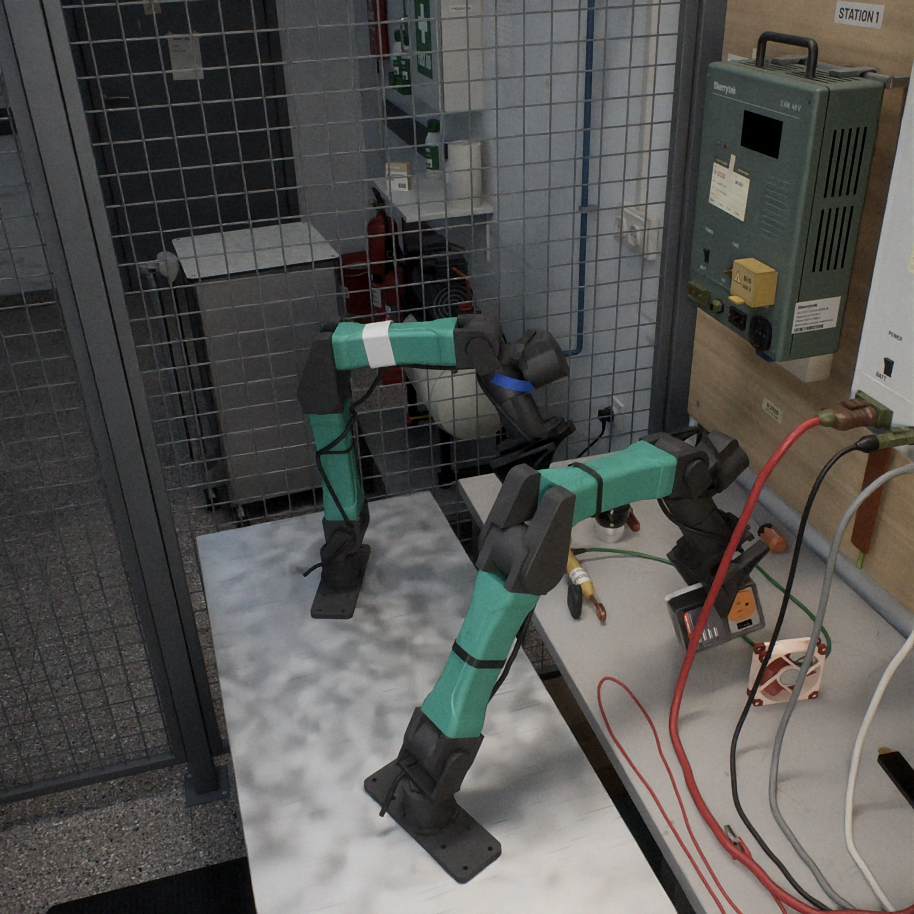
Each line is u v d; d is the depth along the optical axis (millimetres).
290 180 5170
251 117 4979
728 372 1753
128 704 2487
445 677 1135
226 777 2256
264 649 1503
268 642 1517
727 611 1320
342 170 5233
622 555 1623
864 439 1067
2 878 2045
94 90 4722
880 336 1112
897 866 1085
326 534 1561
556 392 2892
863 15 1265
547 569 1080
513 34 2738
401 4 3919
